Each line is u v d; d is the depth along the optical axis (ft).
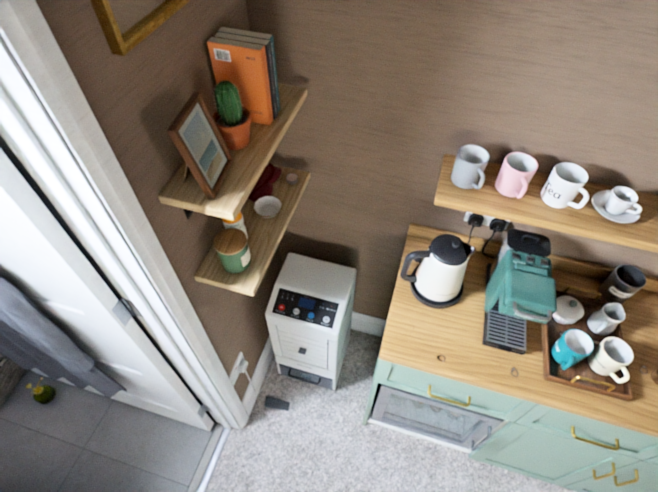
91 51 2.143
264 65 3.118
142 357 4.203
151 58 2.592
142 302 3.368
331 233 5.701
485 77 3.480
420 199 4.747
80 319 3.807
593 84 3.280
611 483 5.238
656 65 3.056
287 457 6.273
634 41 2.981
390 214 5.078
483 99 3.631
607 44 3.043
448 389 4.459
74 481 6.036
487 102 3.642
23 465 6.154
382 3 3.269
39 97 1.904
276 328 5.499
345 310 5.282
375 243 5.593
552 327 4.410
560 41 3.116
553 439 4.626
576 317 4.252
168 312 3.513
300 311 5.213
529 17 3.054
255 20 3.675
